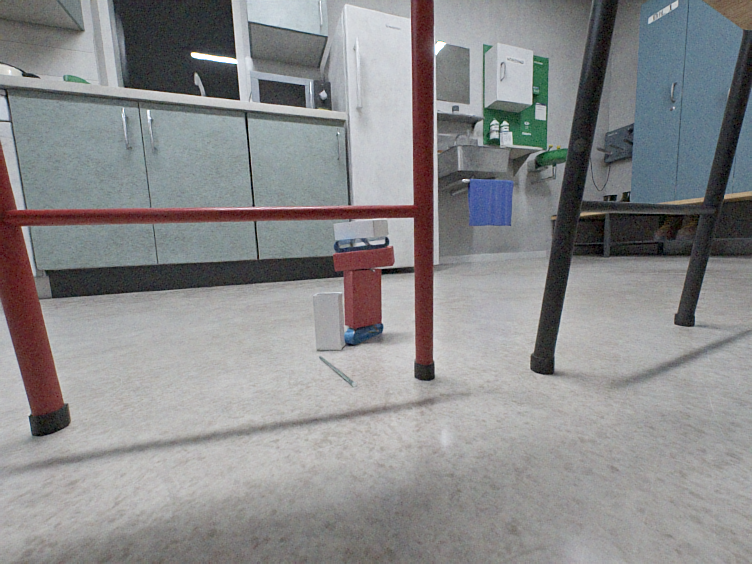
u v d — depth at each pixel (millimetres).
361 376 379
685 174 2220
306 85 1724
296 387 356
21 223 246
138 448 255
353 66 1595
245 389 357
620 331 516
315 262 1714
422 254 326
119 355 503
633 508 178
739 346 424
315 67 2109
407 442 247
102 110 1283
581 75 306
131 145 1327
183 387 369
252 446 251
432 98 293
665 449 226
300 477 214
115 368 444
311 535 170
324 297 472
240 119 1459
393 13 2265
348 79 1597
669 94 2270
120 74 1888
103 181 1306
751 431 242
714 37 2029
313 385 359
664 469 207
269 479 213
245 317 762
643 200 2476
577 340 479
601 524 169
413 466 220
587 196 3116
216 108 1423
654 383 328
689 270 516
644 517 172
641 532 163
